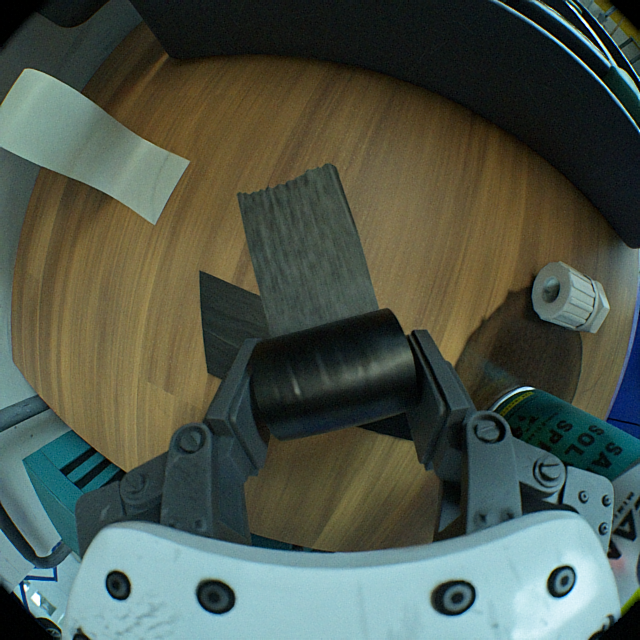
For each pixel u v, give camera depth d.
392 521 0.114
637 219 0.063
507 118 0.078
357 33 0.062
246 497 0.112
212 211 0.099
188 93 0.092
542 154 0.086
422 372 0.070
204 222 0.100
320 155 0.097
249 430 0.066
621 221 0.078
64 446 0.150
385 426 0.107
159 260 0.101
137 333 0.104
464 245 0.100
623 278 0.100
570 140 0.063
